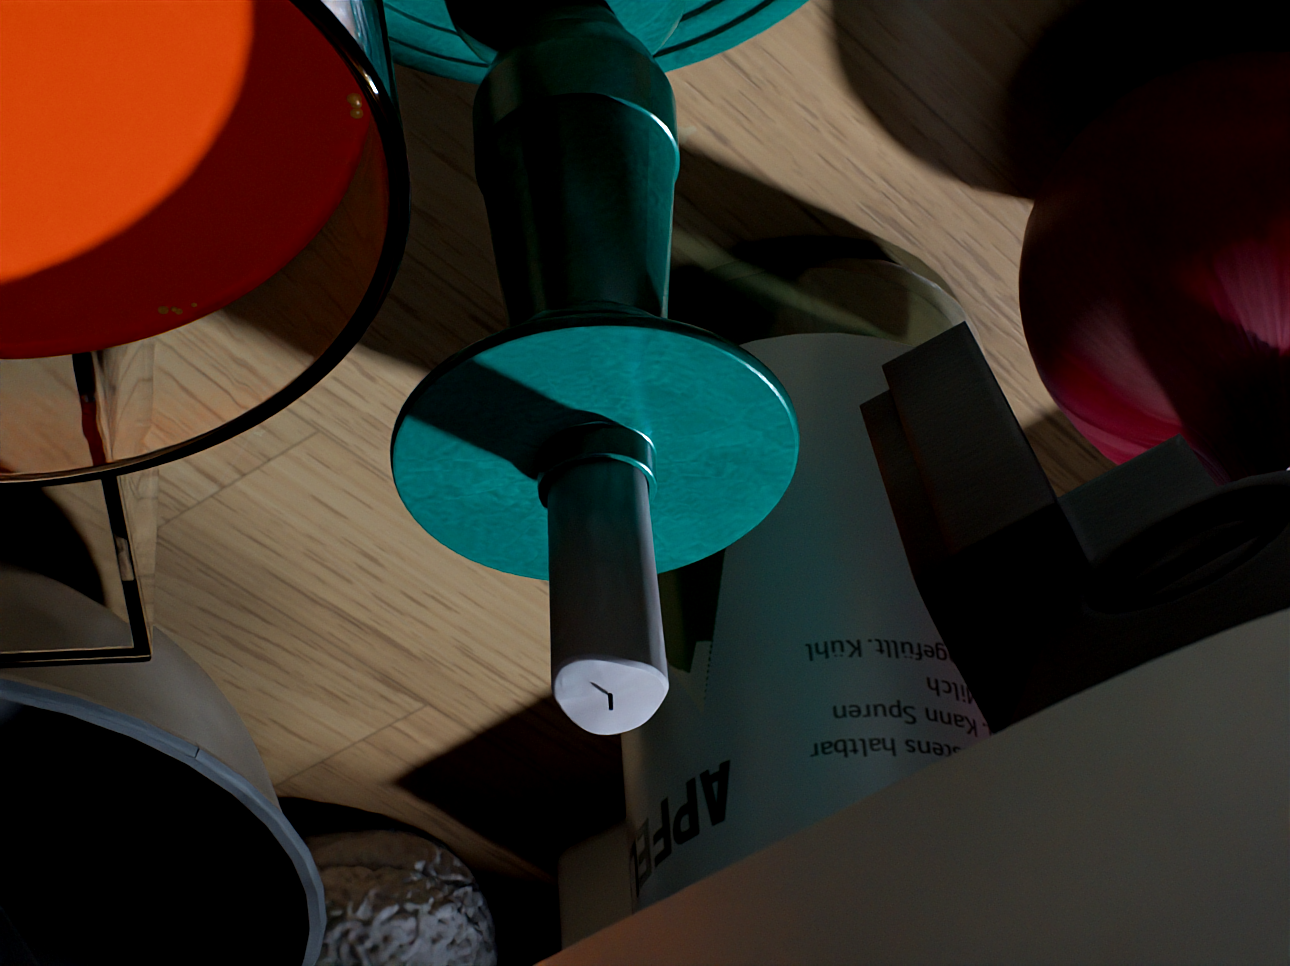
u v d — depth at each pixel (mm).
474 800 678
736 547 513
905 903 94
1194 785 92
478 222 542
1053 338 498
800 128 530
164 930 642
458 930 677
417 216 540
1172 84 492
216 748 563
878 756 486
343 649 634
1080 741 102
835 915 96
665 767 502
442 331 563
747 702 496
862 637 499
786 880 103
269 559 610
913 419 163
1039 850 93
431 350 567
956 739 492
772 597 505
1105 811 94
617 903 658
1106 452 514
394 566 614
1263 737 94
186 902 639
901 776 484
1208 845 87
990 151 536
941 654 501
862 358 533
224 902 631
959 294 563
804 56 517
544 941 723
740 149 533
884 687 494
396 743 660
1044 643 133
